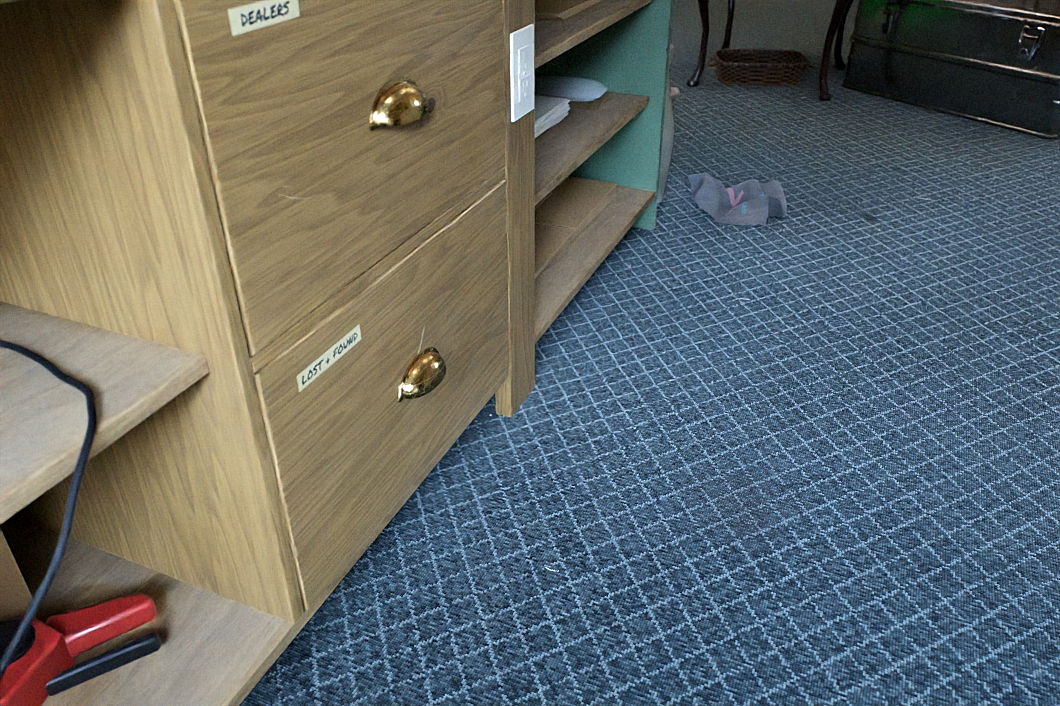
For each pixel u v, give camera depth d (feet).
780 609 3.487
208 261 2.257
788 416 4.618
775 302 5.712
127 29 1.976
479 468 4.254
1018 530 3.871
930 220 6.875
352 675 3.224
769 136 8.719
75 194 2.339
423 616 3.463
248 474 2.671
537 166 4.937
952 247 6.439
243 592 3.048
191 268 2.298
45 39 2.096
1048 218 6.902
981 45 8.853
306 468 2.858
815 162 8.051
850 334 5.353
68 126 2.217
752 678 3.207
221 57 2.114
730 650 3.316
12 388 2.316
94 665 2.741
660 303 5.705
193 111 2.076
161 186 2.188
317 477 2.933
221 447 2.657
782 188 7.484
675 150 8.358
